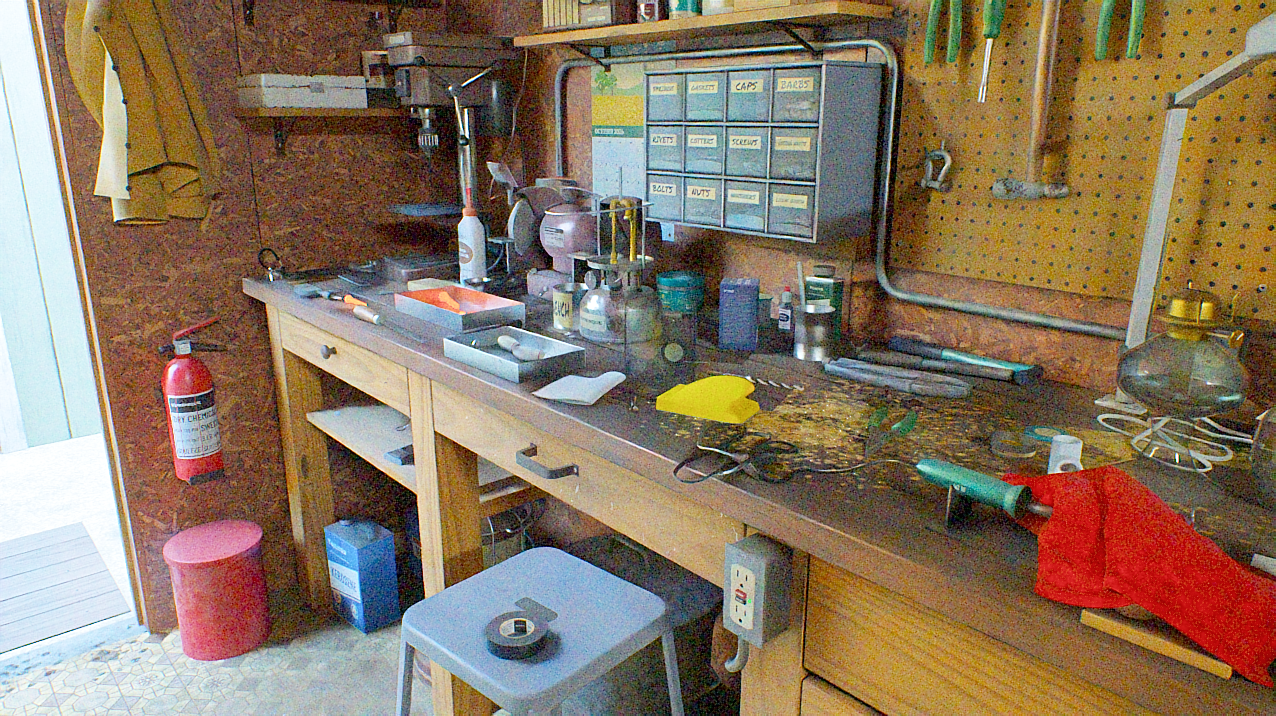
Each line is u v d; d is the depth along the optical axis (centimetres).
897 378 124.0
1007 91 124.3
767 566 90.7
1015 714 76.6
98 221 194.5
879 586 85.5
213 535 214.6
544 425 118.3
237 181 212.1
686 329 159.4
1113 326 120.1
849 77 135.1
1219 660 60.8
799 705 97.4
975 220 131.4
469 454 161.7
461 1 232.4
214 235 211.1
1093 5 113.8
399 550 248.0
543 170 218.0
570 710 163.6
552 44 185.8
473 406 142.5
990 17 121.0
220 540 212.1
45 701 195.1
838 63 132.6
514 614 109.7
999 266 129.8
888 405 117.7
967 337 138.7
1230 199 106.1
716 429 108.8
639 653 154.6
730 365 136.5
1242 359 108.7
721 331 144.8
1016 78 123.0
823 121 133.1
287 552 240.3
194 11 198.5
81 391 351.9
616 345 148.4
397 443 198.3
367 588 217.7
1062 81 118.4
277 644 216.1
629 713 158.7
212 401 209.2
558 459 125.8
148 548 215.8
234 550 207.0
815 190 136.3
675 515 107.7
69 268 340.5
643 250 146.9
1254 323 108.8
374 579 218.7
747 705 103.9
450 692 171.0
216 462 211.7
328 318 171.7
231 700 195.4
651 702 158.6
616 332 148.3
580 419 112.4
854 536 81.2
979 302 136.0
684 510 106.2
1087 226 119.3
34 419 343.1
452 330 158.8
